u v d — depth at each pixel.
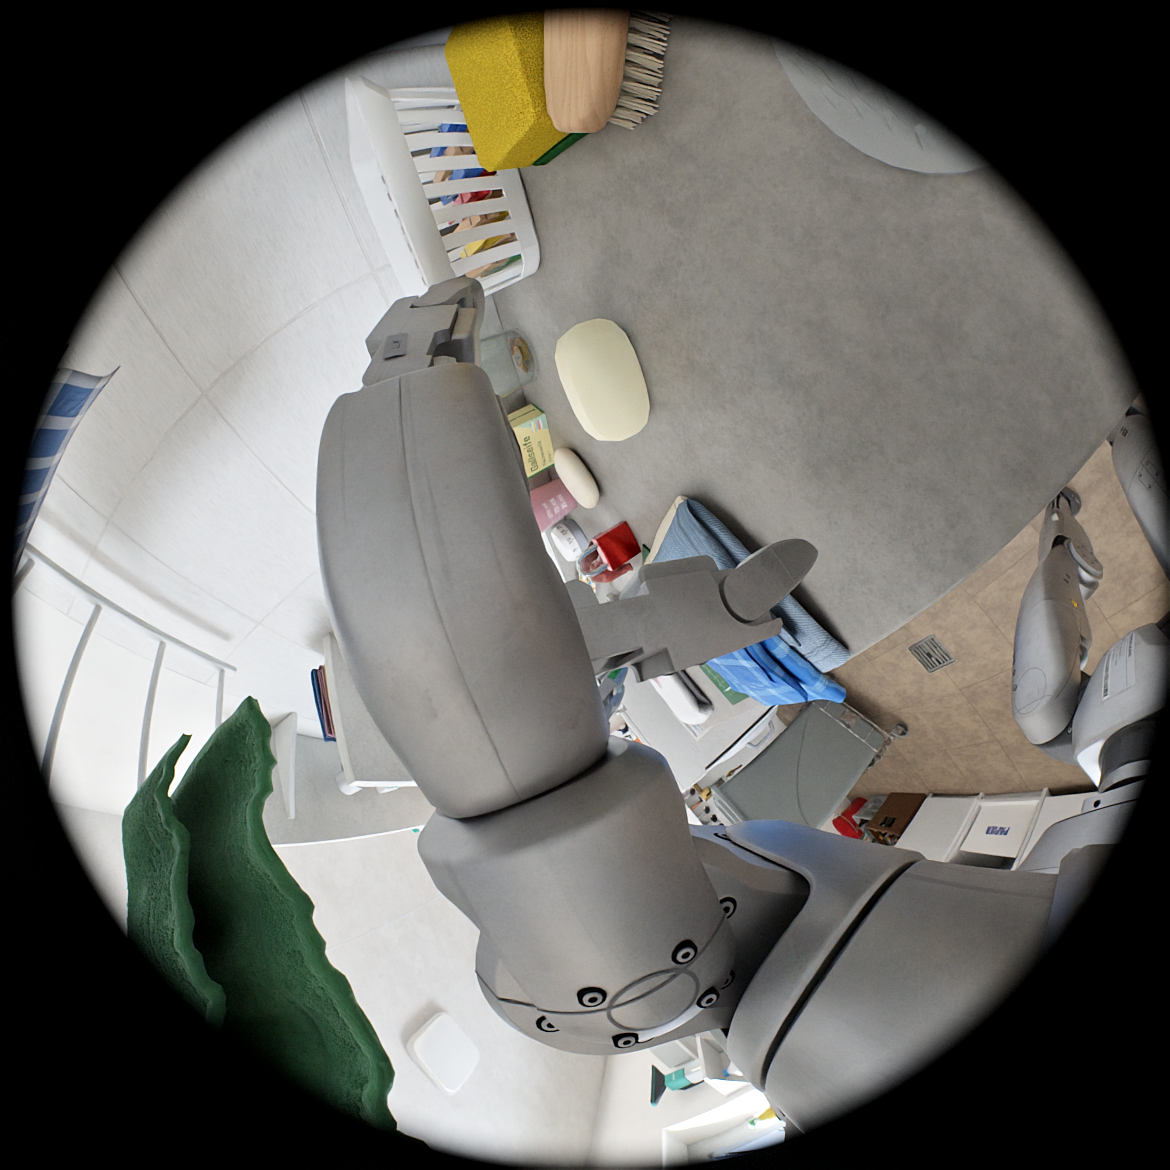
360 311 0.170
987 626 0.484
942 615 0.636
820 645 0.142
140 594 0.132
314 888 0.575
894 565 0.091
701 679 0.390
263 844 0.066
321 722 0.321
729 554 0.171
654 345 0.132
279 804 0.311
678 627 0.065
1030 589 0.169
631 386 0.151
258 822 0.071
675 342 0.121
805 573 0.082
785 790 1.008
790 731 1.196
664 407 0.160
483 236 0.106
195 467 0.141
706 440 0.150
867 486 0.086
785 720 1.992
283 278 0.102
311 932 0.052
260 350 0.131
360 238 0.119
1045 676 0.105
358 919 0.621
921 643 0.750
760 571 0.077
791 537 0.138
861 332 0.055
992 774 0.497
